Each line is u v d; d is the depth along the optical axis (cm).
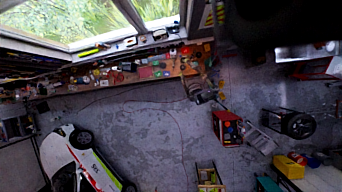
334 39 27.1
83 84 226.6
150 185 355.5
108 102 334.3
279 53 195.9
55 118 359.2
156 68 202.7
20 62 152.5
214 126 282.2
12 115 358.8
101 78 222.6
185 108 300.8
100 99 337.3
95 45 159.3
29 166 383.8
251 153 290.3
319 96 245.1
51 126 387.9
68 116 367.6
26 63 159.5
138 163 349.5
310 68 214.5
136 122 329.1
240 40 42.0
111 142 353.9
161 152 330.9
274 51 174.9
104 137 355.4
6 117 343.6
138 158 346.6
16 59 142.0
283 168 248.0
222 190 226.9
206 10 95.3
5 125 339.0
